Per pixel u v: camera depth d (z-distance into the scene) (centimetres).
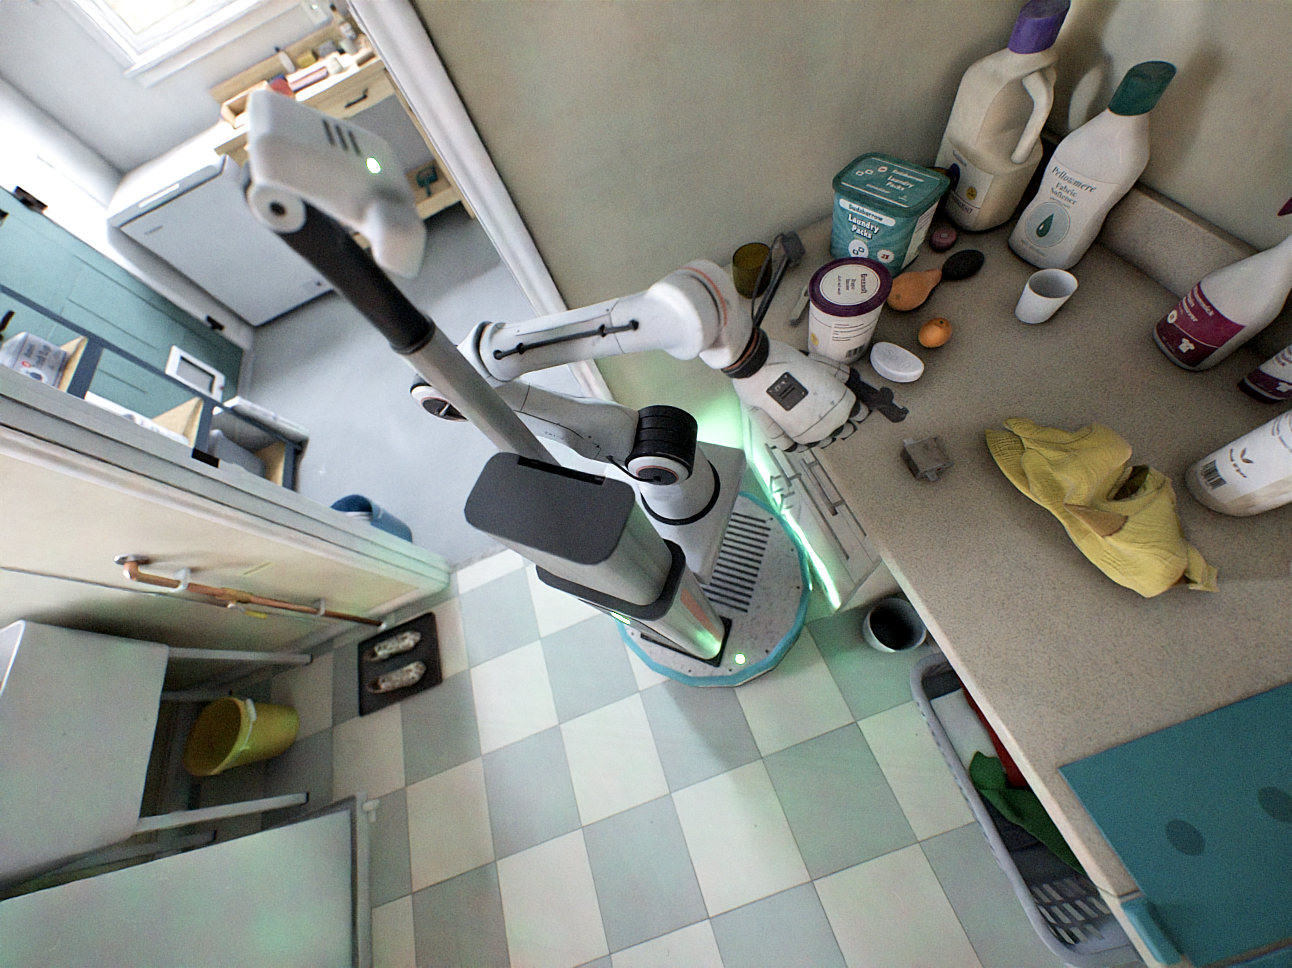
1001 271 82.9
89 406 92.5
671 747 144.4
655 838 135.4
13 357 152.9
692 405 141.9
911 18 73.6
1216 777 49.2
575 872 136.9
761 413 56.5
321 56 254.3
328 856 145.0
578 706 156.9
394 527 194.7
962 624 61.4
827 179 92.5
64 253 221.2
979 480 68.7
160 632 149.4
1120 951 86.9
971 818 119.8
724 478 92.3
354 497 191.4
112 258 242.1
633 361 117.4
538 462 52.5
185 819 132.3
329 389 268.0
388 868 150.4
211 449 210.6
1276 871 45.5
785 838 127.8
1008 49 70.5
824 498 85.3
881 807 125.3
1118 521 55.6
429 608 188.3
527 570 184.2
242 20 237.5
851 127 85.2
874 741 132.0
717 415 151.2
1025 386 72.9
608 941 128.1
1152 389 67.9
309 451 249.0
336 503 191.3
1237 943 44.2
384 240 31.8
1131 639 56.3
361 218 33.4
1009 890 112.6
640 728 149.0
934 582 64.4
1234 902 45.3
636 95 70.0
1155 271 74.1
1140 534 54.2
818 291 74.1
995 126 76.7
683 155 79.5
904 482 71.4
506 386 69.5
